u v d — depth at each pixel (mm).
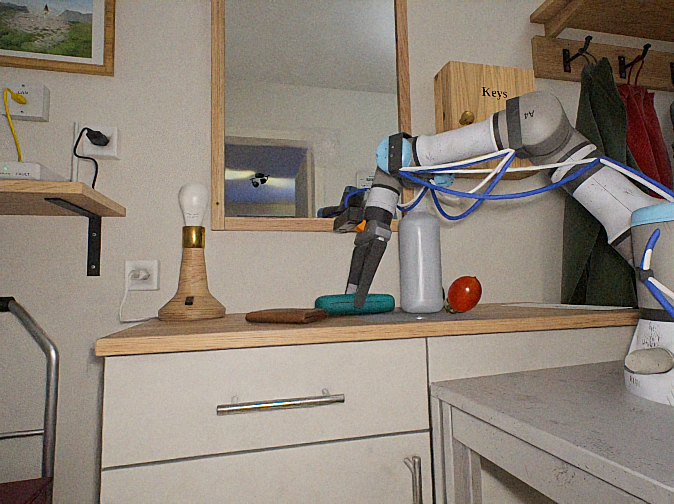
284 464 550
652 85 1219
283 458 551
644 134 1121
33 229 822
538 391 444
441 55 1083
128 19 904
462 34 1104
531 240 1094
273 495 543
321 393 571
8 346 793
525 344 654
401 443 591
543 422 349
